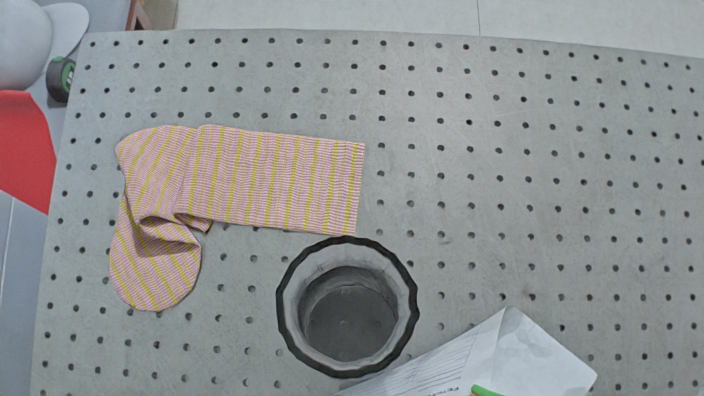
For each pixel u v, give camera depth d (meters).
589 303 0.482
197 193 0.490
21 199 0.961
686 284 0.484
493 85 0.530
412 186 0.508
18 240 0.653
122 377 0.471
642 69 0.534
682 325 0.475
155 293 0.485
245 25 1.519
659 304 0.480
